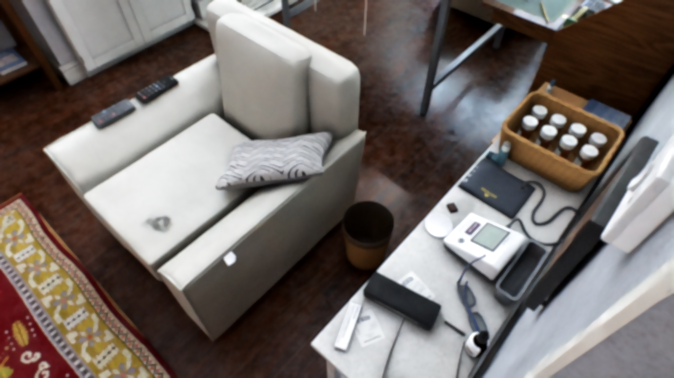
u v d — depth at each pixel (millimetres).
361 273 1964
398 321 988
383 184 2284
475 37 3122
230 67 1694
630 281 307
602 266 446
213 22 1760
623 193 538
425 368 925
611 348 304
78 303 1866
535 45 3062
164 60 2949
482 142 2474
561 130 1346
